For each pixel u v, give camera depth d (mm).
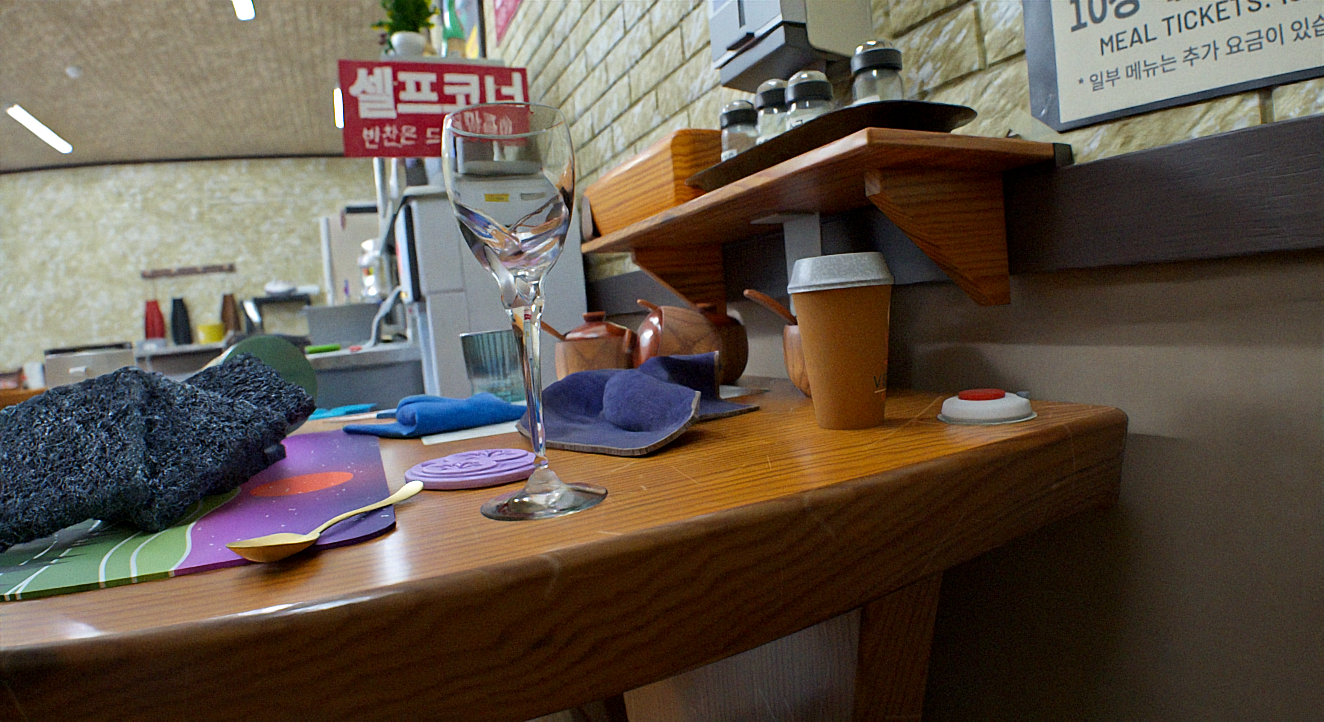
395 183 1610
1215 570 451
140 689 214
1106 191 479
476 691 268
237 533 329
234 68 3918
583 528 310
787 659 535
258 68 3982
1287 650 406
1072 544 557
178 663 219
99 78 3648
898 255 676
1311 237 363
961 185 534
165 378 433
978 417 459
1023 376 586
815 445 442
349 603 245
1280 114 385
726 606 315
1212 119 423
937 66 629
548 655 278
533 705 280
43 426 360
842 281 460
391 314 2356
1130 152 460
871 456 398
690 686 717
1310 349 386
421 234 1343
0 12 2545
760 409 613
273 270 5942
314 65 4081
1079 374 538
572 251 1484
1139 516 501
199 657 222
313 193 6077
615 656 293
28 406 380
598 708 1225
